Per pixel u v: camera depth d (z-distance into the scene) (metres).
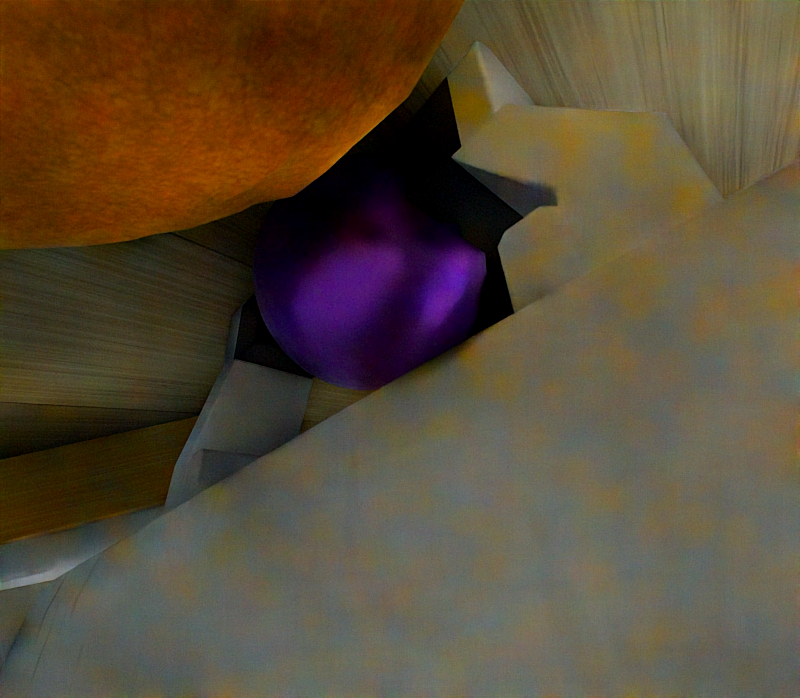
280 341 0.071
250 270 0.107
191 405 0.189
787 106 0.093
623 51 0.074
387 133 0.078
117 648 0.054
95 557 0.080
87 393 0.158
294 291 0.062
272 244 0.065
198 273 0.105
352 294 0.060
